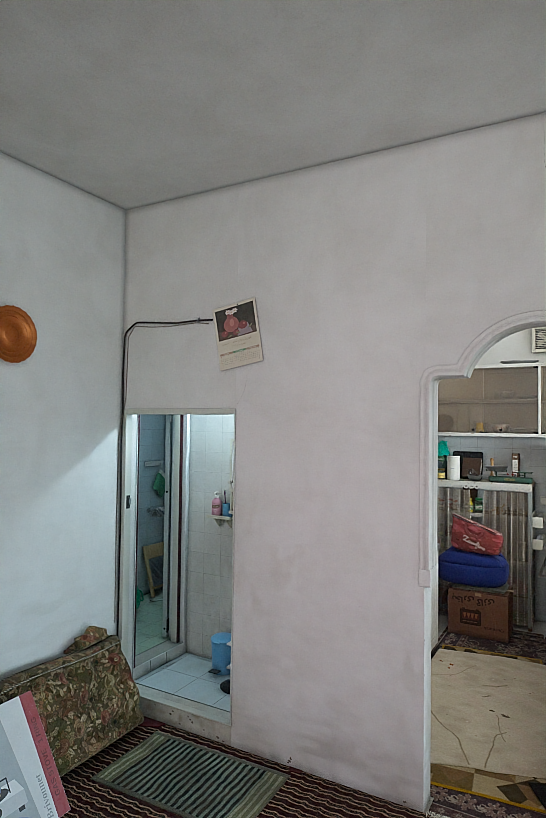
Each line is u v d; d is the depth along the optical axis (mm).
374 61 2220
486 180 2676
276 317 3209
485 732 3428
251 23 2019
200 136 2814
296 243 3162
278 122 2675
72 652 3333
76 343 3435
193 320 3480
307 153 2976
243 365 3307
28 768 2601
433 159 2802
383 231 2916
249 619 3232
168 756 3155
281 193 3219
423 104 2511
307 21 2005
